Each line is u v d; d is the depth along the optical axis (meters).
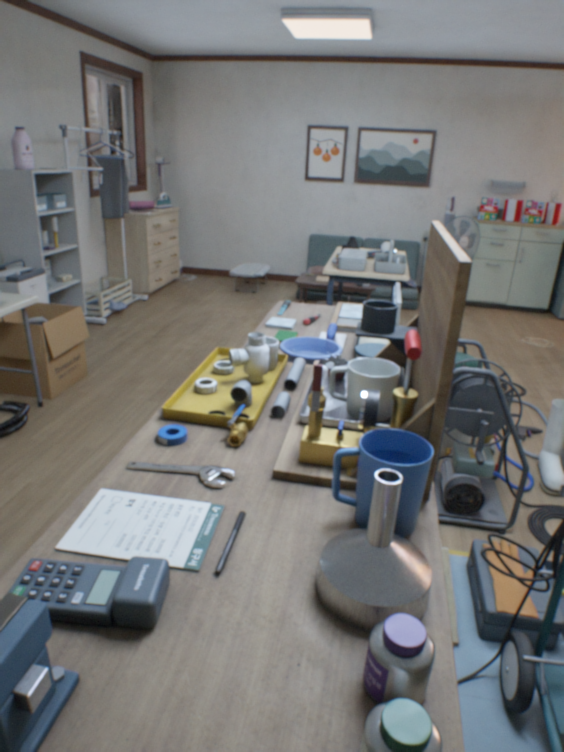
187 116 5.606
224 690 0.550
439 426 0.827
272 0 3.348
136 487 0.884
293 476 0.916
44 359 2.891
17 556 1.823
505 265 5.093
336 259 2.985
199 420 1.094
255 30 4.184
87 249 4.717
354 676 0.571
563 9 3.140
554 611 1.307
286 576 0.709
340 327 1.988
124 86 5.259
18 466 2.345
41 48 3.741
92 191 4.663
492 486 2.279
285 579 0.704
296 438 1.025
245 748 0.494
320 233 5.792
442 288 0.888
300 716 0.526
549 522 2.120
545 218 5.006
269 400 1.221
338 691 0.554
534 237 4.945
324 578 0.659
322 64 5.164
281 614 0.648
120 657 0.581
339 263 2.788
